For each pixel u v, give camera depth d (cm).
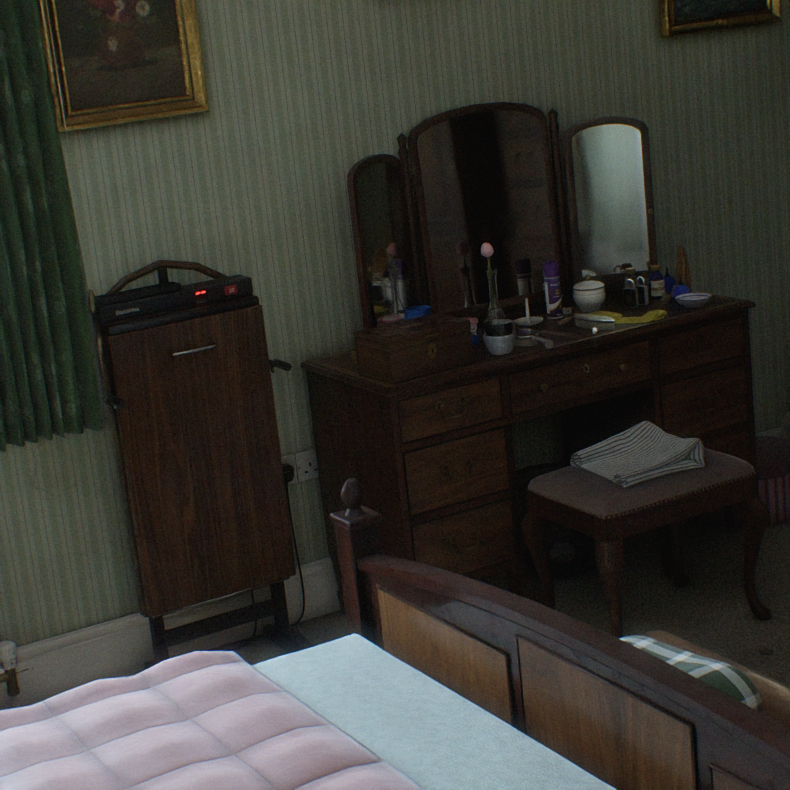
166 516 448.4
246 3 457.8
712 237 551.4
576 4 510.5
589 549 521.0
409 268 482.1
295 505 490.7
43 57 411.7
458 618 294.2
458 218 489.2
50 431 429.7
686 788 244.0
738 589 485.2
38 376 425.6
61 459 452.9
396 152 488.2
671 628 463.1
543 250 504.9
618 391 478.0
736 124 548.6
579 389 471.1
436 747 270.0
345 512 325.8
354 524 320.4
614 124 501.8
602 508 431.5
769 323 569.7
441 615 299.5
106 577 465.0
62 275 426.8
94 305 421.5
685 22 528.2
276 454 461.7
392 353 440.6
